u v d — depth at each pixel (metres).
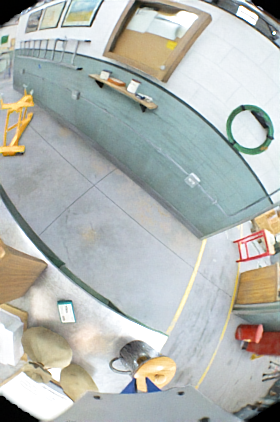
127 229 1.434
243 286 1.760
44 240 0.999
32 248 0.287
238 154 0.899
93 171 1.549
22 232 0.287
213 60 0.488
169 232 1.666
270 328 1.461
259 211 1.081
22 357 0.113
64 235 1.110
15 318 0.166
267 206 0.994
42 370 0.072
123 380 0.198
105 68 0.839
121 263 1.246
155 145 1.266
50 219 1.100
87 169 1.522
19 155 1.141
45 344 0.141
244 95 0.566
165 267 1.432
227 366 1.000
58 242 1.057
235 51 0.349
